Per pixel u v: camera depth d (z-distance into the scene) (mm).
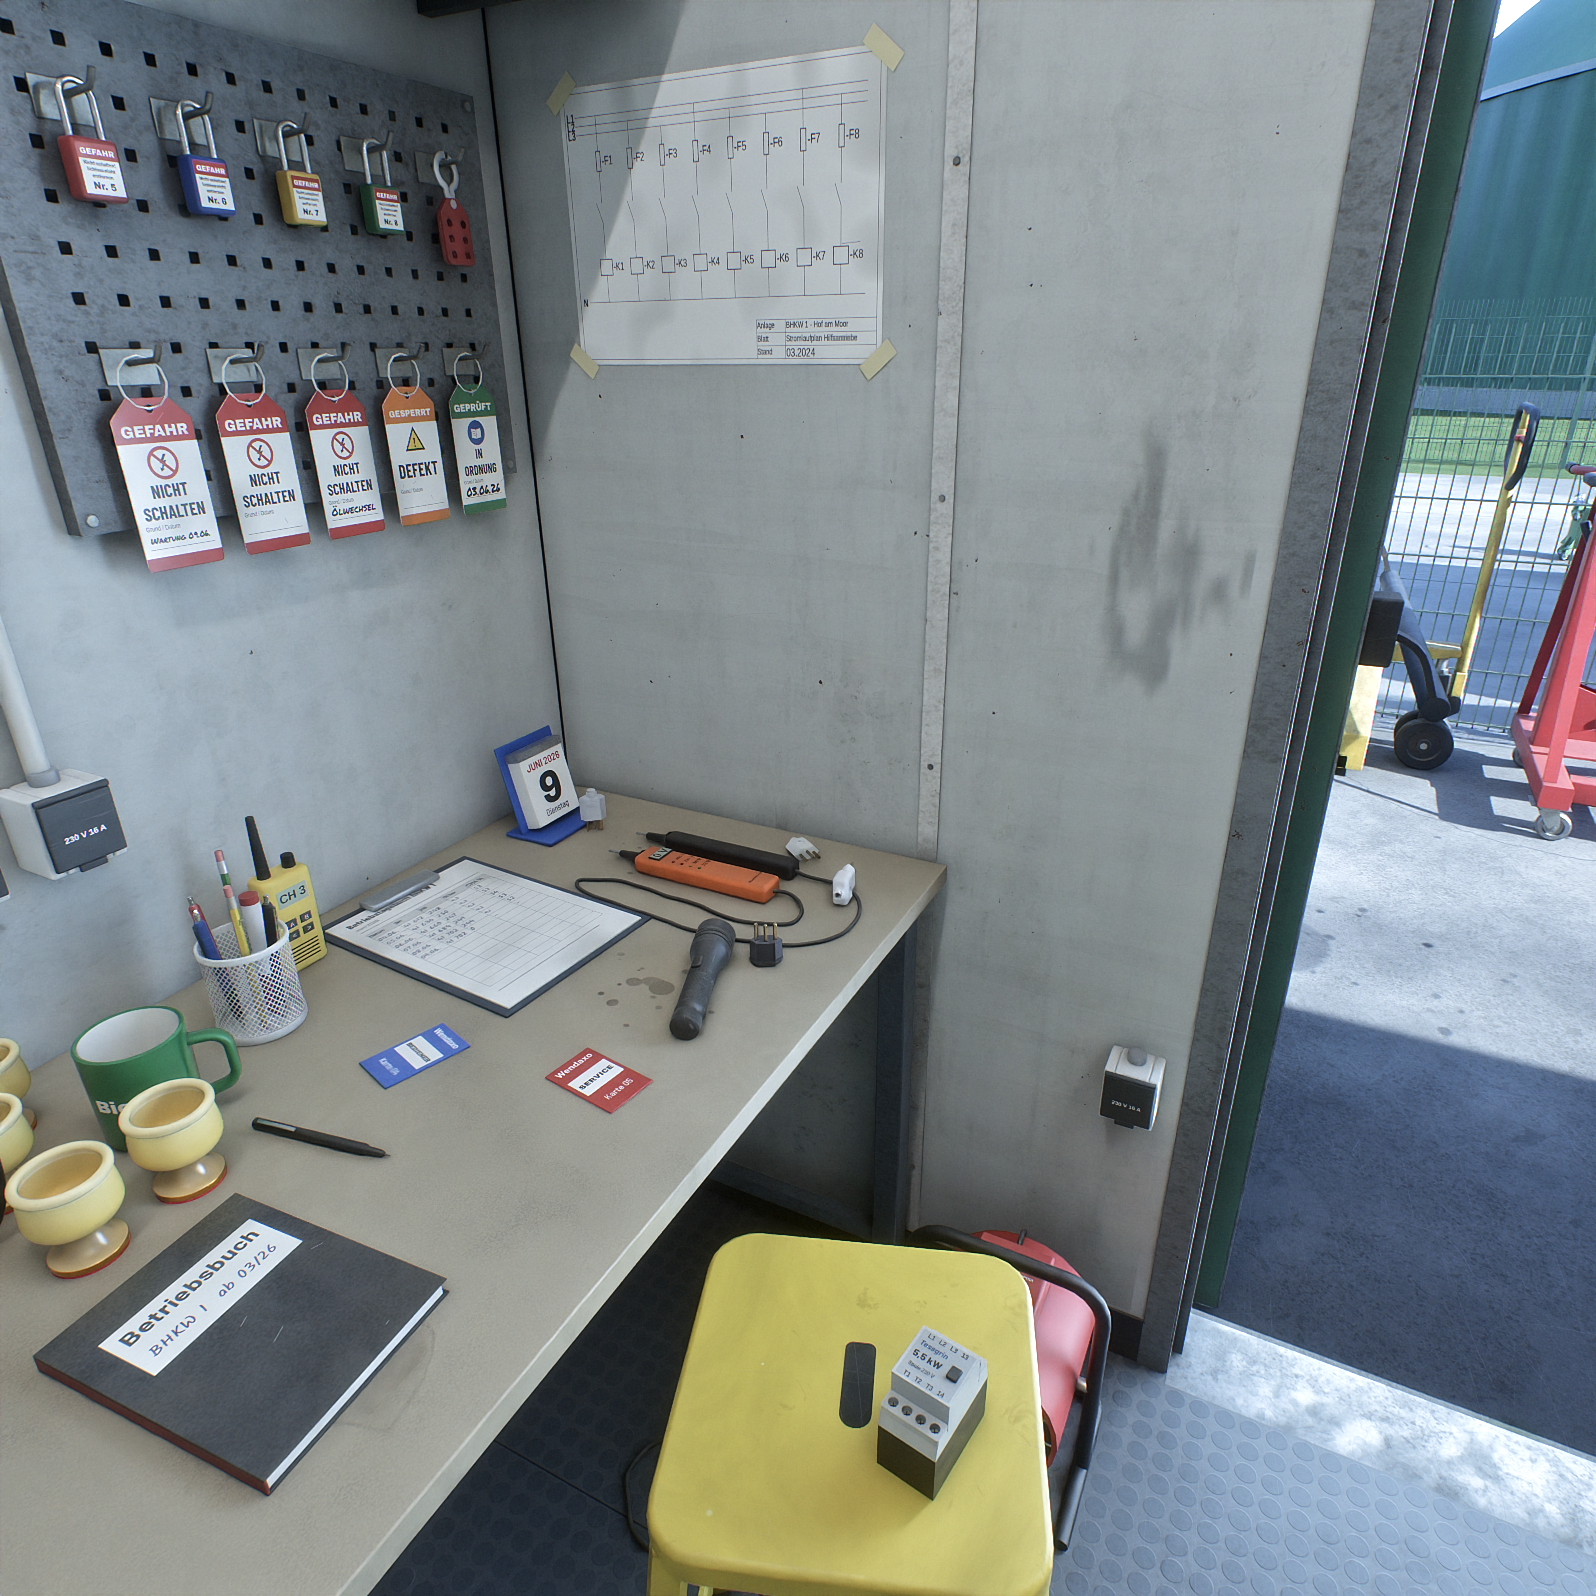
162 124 900
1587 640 2949
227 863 1108
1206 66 915
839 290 1135
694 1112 902
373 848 1283
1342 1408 1429
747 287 1182
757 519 1287
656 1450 1386
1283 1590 1224
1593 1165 1854
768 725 1393
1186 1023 1268
